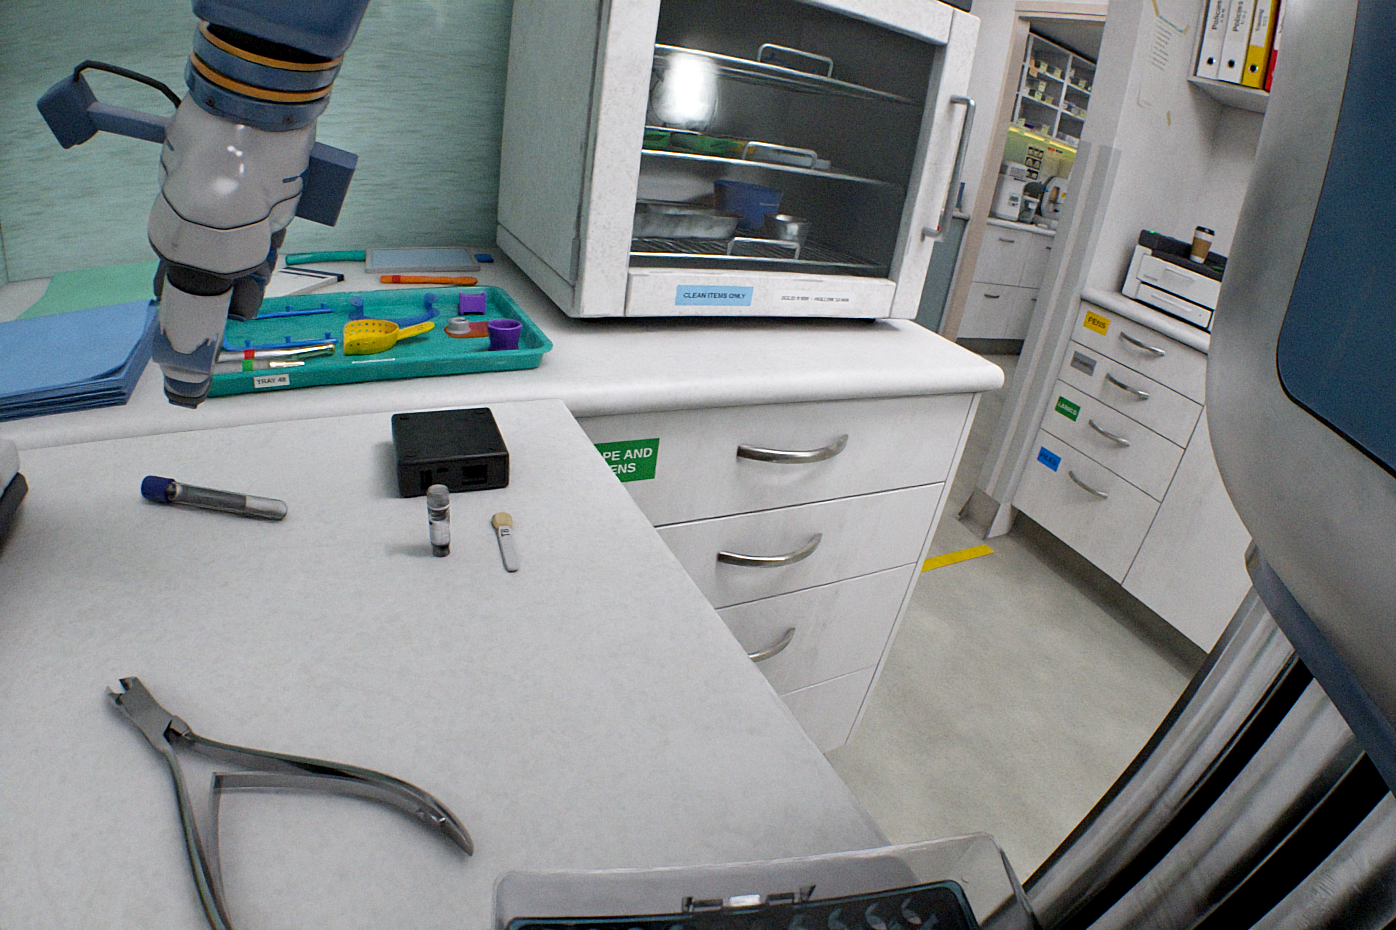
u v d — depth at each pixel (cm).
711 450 75.2
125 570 32.3
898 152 88.8
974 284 393.2
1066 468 199.1
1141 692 162.2
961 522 232.0
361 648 31.3
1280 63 14.3
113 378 47.8
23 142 68.4
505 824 24.5
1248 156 172.4
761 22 99.0
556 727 29.2
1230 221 183.5
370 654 31.0
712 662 34.2
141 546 34.3
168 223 20.8
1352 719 12.5
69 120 19.1
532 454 50.5
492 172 104.8
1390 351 10.0
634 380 66.0
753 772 28.4
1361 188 10.7
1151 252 174.8
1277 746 15.5
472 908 21.2
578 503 45.5
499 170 105.2
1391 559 10.1
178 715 25.3
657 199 107.7
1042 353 196.9
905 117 86.4
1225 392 17.1
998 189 379.3
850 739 124.1
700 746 29.4
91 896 17.2
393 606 34.3
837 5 66.8
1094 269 183.2
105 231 81.1
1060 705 156.3
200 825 21.3
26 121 67.3
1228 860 15.9
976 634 178.7
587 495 46.5
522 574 38.2
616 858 24.0
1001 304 412.2
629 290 74.5
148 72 73.7
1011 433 211.8
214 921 17.1
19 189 71.2
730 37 98.4
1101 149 166.2
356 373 57.0
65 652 26.3
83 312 55.5
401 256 97.6
